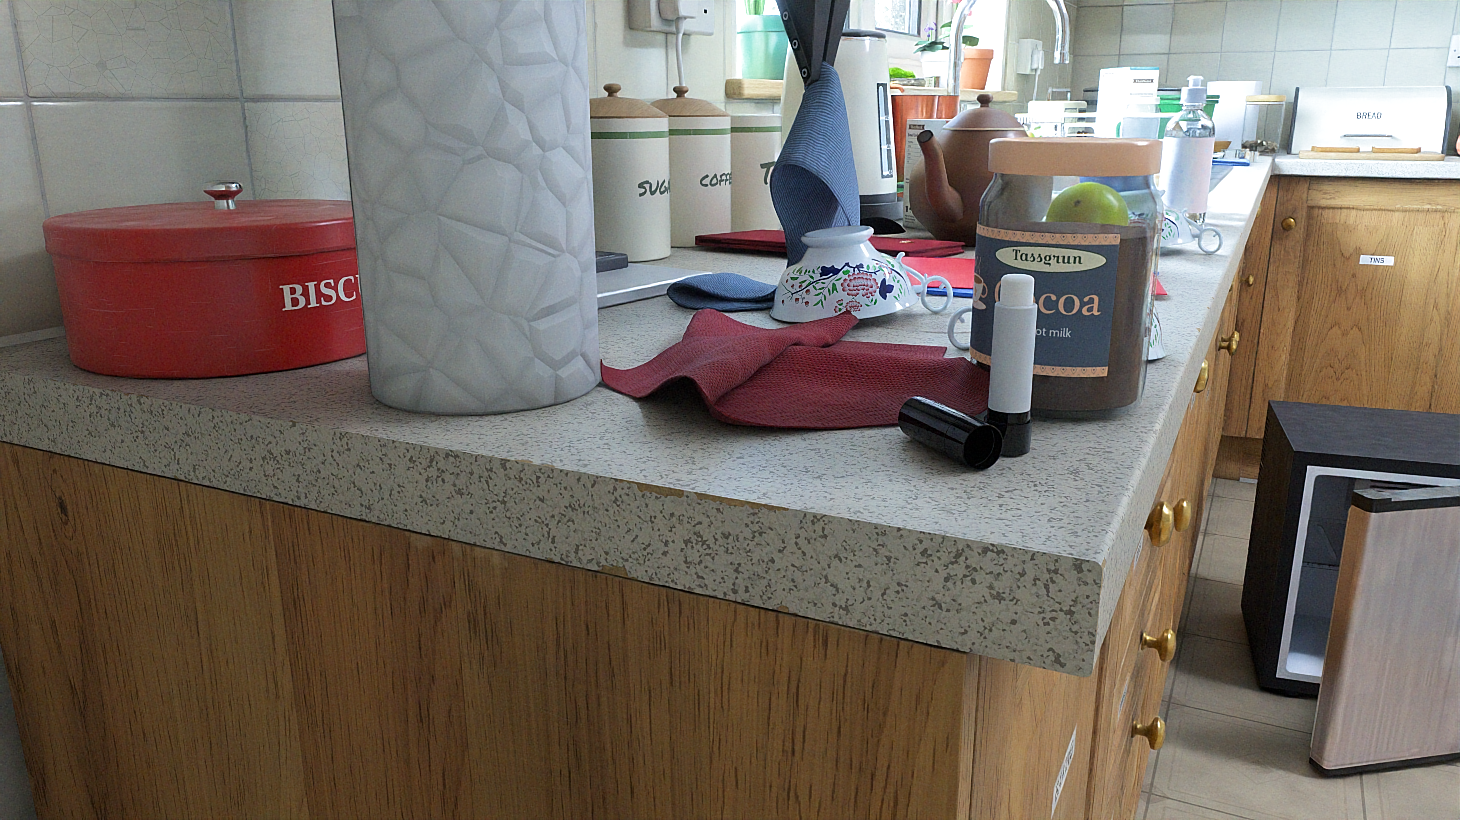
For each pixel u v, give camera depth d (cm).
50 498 58.0
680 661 41.3
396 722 49.7
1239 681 202.3
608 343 63.6
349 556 48.3
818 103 69.7
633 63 120.2
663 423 47.5
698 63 133.2
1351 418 204.0
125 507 55.1
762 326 68.3
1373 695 169.3
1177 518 105.5
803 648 38.6
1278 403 214.4
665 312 73.1
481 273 47.0
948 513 36.9
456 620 46.3
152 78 70.0
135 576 56.3
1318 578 214.2
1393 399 281.8
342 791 52.8
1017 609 34.5
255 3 76.2
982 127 103.5
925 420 43.0
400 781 50.6
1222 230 119.8
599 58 114.3
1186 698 196.6
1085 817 83.7
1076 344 46.1
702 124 103.9
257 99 77.2
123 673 59.1
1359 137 294.9
